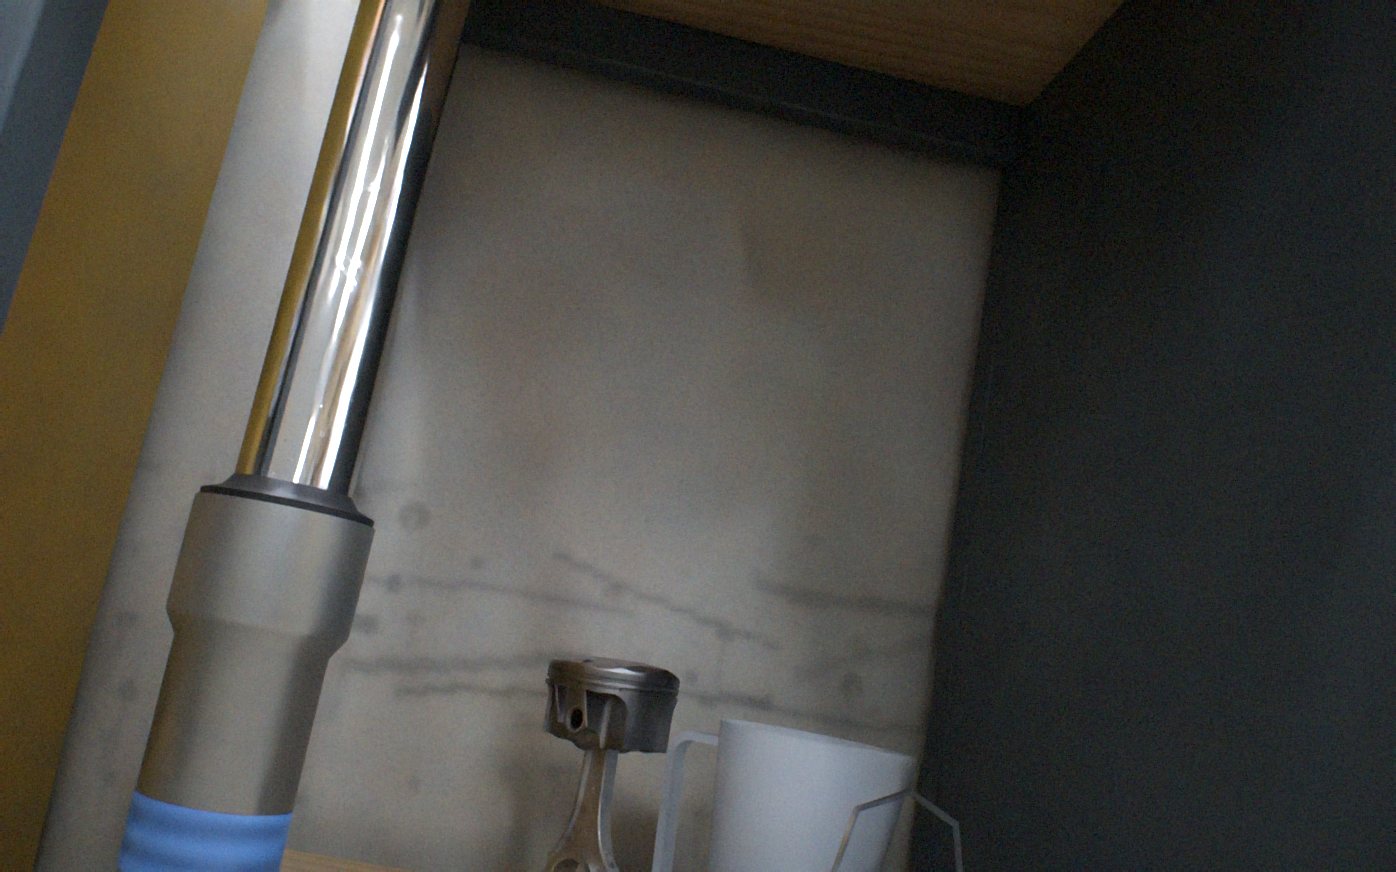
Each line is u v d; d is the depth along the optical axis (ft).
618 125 3.303
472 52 3.279
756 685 3.073
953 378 3.311
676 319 3.224
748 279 3.277
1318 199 1.793
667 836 2.607
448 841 2.894
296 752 1.266
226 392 3.013
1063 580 2.420
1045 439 2.660
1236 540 1.834
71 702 2.673
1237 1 2.172
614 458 3.128
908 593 3.178
